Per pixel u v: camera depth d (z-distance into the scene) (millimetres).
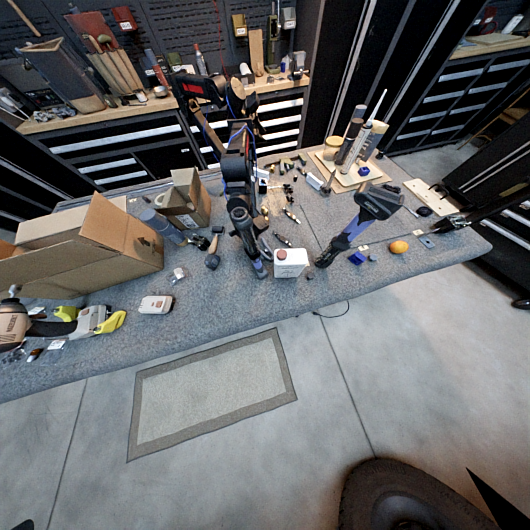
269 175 828
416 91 1387
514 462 801
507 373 970
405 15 961
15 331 320
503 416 882
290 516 761
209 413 957
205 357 1102
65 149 1114
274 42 1169
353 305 1219
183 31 1028
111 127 1083
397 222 623
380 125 627
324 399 961
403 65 1190
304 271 550
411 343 1075
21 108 1025
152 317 503
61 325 398
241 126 364
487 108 1750
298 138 1501
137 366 1105
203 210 636
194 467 857
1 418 1009
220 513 778
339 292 507
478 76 1406
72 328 417
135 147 1226
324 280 530
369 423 900
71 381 463
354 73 1157
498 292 1202
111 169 1327
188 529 760
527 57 1367
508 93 1645
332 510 762
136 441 916
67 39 951
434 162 2010
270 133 1393
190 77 471
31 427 978
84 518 795
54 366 452
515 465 796
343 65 1100
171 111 1087
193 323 487
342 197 709
